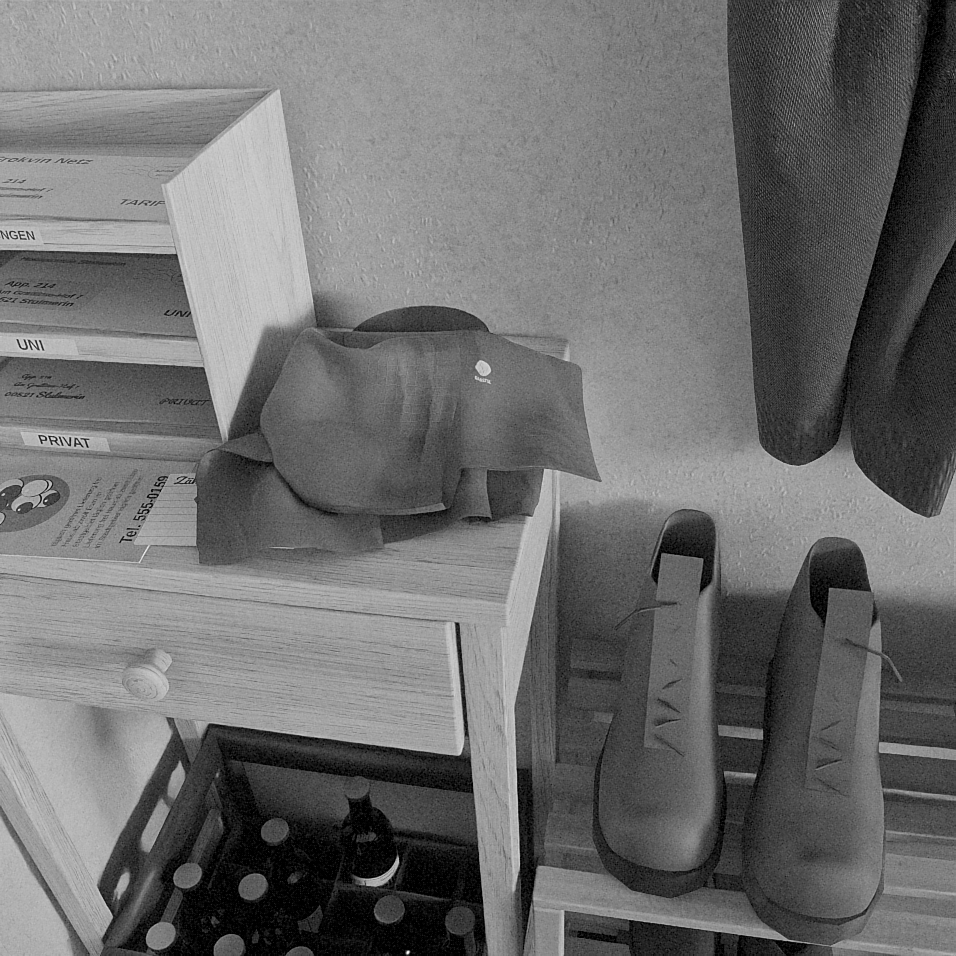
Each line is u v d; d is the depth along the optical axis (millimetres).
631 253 768
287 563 610
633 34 670
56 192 671
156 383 775
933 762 865
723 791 821
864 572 830
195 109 735
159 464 698
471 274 805
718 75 676
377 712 658
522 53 692
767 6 537
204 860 1267
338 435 665
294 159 772
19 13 740
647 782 773
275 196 727
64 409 752
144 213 630
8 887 918
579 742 905
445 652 609
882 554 896
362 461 656
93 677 697
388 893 1237
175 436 694
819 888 704
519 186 752
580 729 917
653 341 810
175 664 669
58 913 1004
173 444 692
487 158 743
